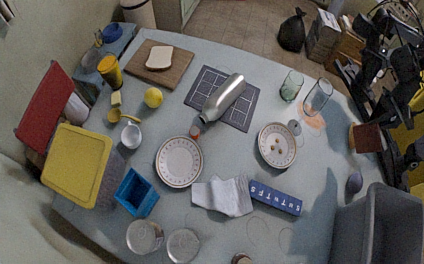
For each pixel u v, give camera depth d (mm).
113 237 474
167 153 564
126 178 445
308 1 2251
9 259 168
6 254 170
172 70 672
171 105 634
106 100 646
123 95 652
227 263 456
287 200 497
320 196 518
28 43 718
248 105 633
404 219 356
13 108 732
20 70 720
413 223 307
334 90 679
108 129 601
